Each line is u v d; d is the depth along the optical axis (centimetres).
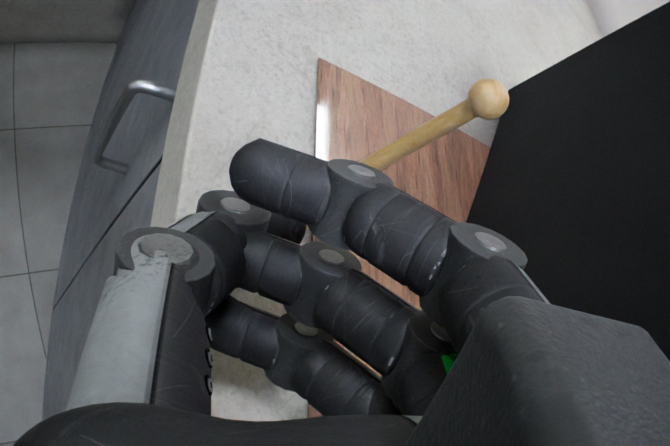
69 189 100.2
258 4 24.5
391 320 11.0
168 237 10.2
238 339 12.9
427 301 10.1
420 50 32.5
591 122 25.6
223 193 13.5
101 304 8.4
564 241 20.8
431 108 30.9
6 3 85.0
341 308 11.4
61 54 106.9
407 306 11.3
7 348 81.5
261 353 12.9
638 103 23.0
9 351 81.5
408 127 28.5
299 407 18.9
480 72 37.0
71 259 66.3
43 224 94.2
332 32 27.4
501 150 32.0
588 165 23.2
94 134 82.9
